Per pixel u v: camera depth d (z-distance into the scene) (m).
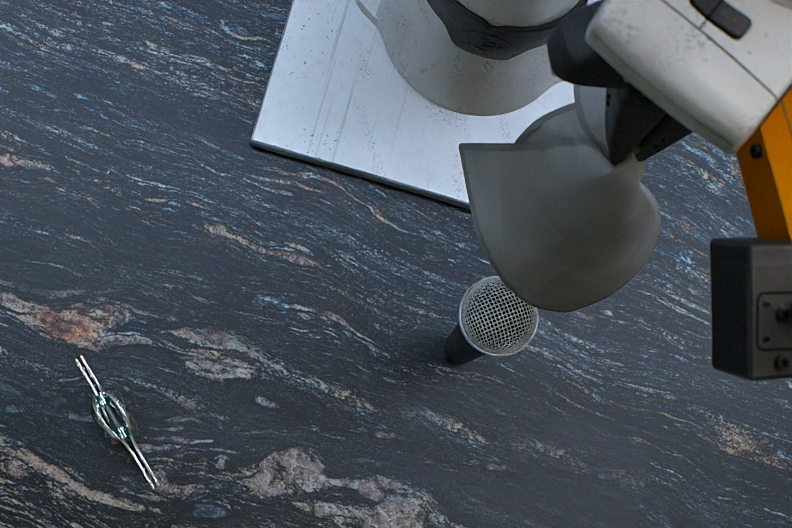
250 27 0.999
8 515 0.954
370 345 0.967
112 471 0.957
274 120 0.976
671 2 0.398
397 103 0.977
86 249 0.978
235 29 0.999
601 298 0.756
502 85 0.936
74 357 0.968
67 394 0.964
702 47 0.396
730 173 0.983
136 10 1.001
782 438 0.956
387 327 0.969
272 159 0.985
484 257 0.975
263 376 0.965
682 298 0.970
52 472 0.957
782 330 0.417
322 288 0.973
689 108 0.400
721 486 0.952
